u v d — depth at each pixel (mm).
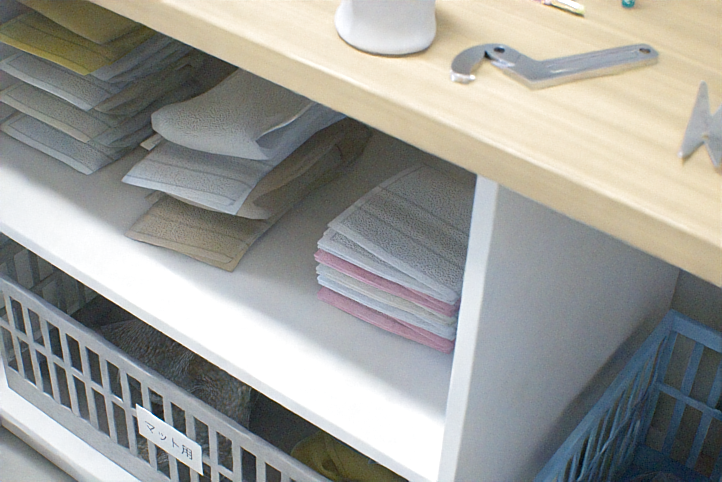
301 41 858
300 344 1165
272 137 1235
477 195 842
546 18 901
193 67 1433
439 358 1158
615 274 1176
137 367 1313
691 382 1387
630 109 808
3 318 1594
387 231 1187
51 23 1346
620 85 831
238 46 872
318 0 906
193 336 1167
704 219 717
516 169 768
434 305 1136
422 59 845
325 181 1361
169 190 1206
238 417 1492
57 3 1321
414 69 835
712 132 787
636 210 725
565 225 983
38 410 1548
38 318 1656
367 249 1167
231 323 1184
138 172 1238
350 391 1120
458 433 986
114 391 1575
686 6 930
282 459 1222
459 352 936
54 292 1663
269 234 1293
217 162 1237
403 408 1106
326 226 1307
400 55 848
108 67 1315
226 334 1172
